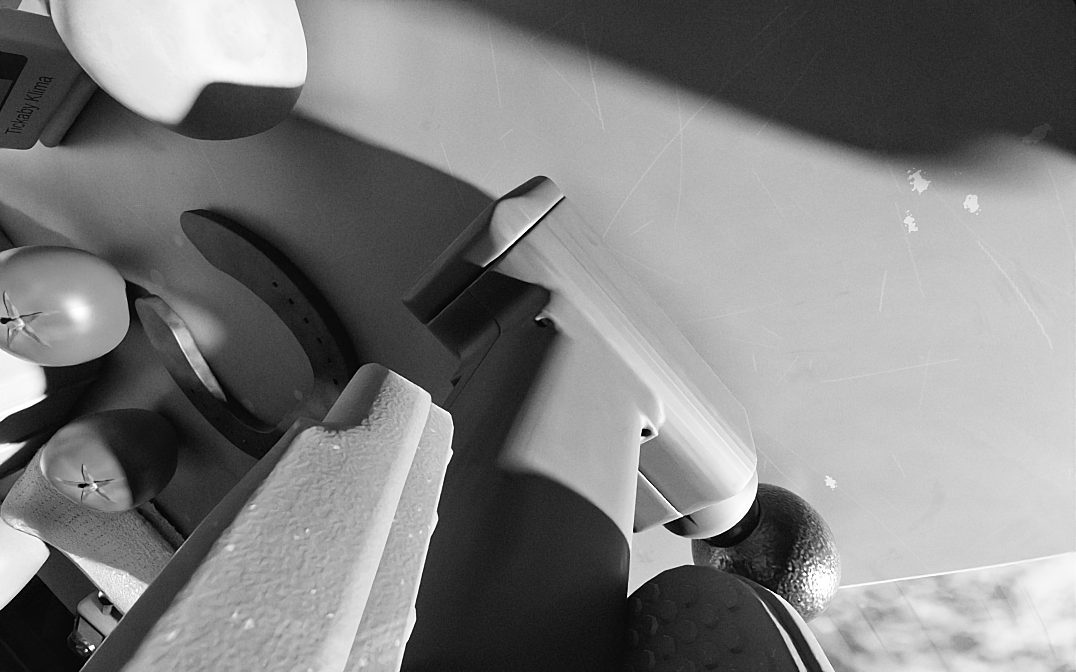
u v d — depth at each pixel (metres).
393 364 0.216
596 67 0.142
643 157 0.147
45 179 0.248
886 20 0.116
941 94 0.118
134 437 0.265
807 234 0.141
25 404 0.264
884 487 0.163
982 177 0.122
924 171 0.126
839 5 0.118
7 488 0.449
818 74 0.125
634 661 0.068
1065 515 0.147
